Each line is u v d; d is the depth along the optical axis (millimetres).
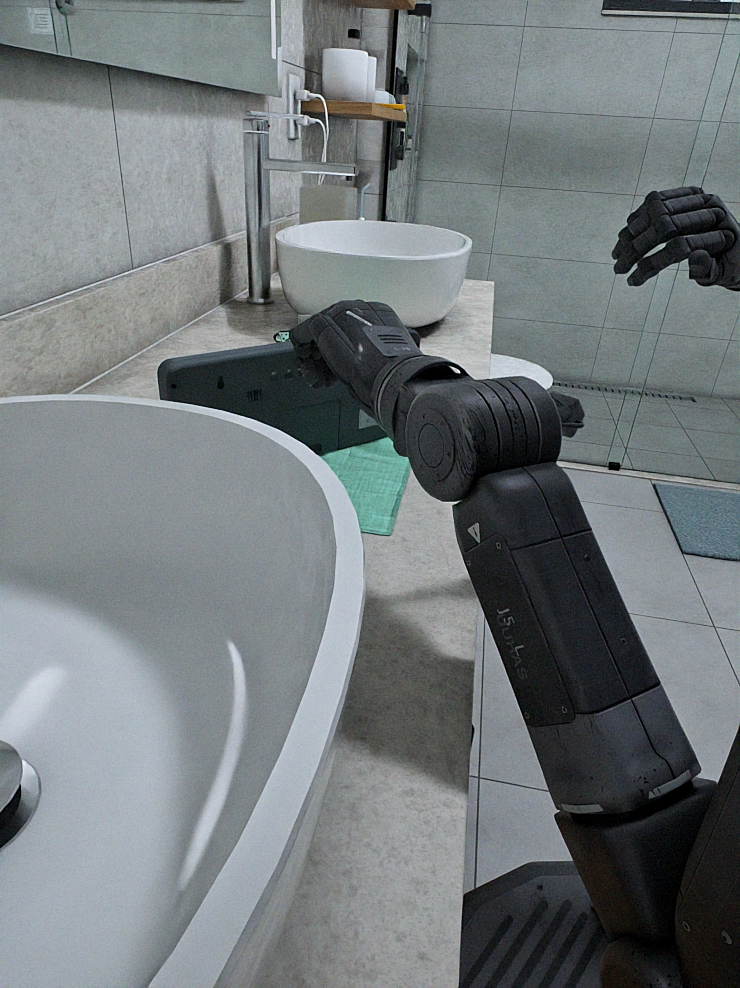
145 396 739
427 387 362
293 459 338
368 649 397
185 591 395
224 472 384
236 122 1132
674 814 288
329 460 619
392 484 584
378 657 392
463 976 724
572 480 2357
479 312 1186
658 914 274
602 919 311
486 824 1154
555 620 314
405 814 302
